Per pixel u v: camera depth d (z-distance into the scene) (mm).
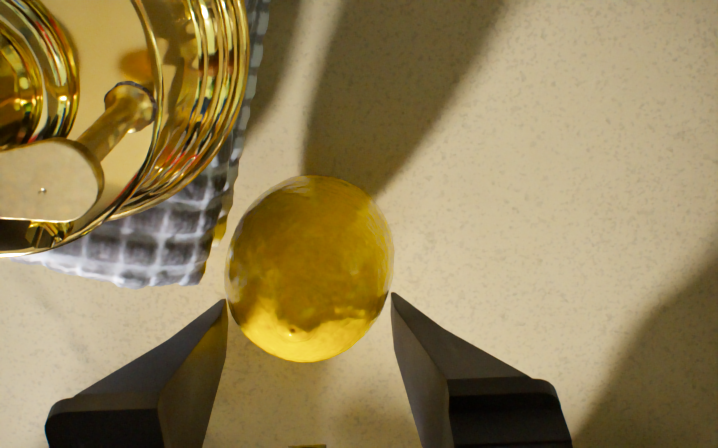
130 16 167
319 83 312
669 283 337
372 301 268
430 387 240
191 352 245
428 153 321
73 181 127
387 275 277
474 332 347
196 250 271
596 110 313
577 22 302
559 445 211
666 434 363
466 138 318
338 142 320
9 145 164
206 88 208
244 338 351
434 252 335
